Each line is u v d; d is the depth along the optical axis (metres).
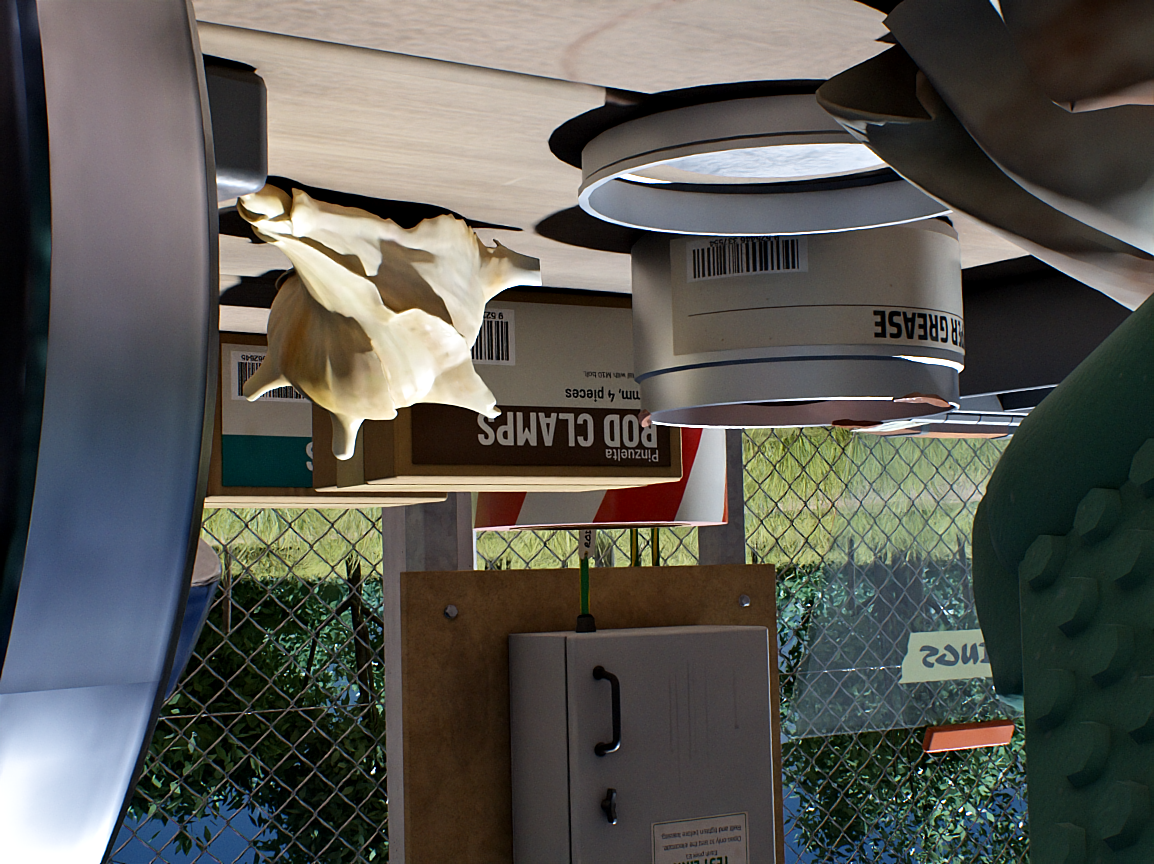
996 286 0.602
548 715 2.119
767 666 2.240
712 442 0.783
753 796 2.211
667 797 2.138
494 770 2.176
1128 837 0.073
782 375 0.467
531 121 0.378
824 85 0.292
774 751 2.425
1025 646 0.087
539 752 2.133
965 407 0.673
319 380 0.472
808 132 0.355
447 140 0.392
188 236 0.107
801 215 0.447
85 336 0.100
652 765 2.129
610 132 0.380
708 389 0.476
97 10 0.104
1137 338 0.085
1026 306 0.590
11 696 0.100
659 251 0.490
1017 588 0.092
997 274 0.593
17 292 0.098
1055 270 0.584
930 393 0.478
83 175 0.101
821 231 0.446
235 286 0.580
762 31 0.318
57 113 0.100
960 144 0.290
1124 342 0.086
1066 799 0.079
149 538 0.106
